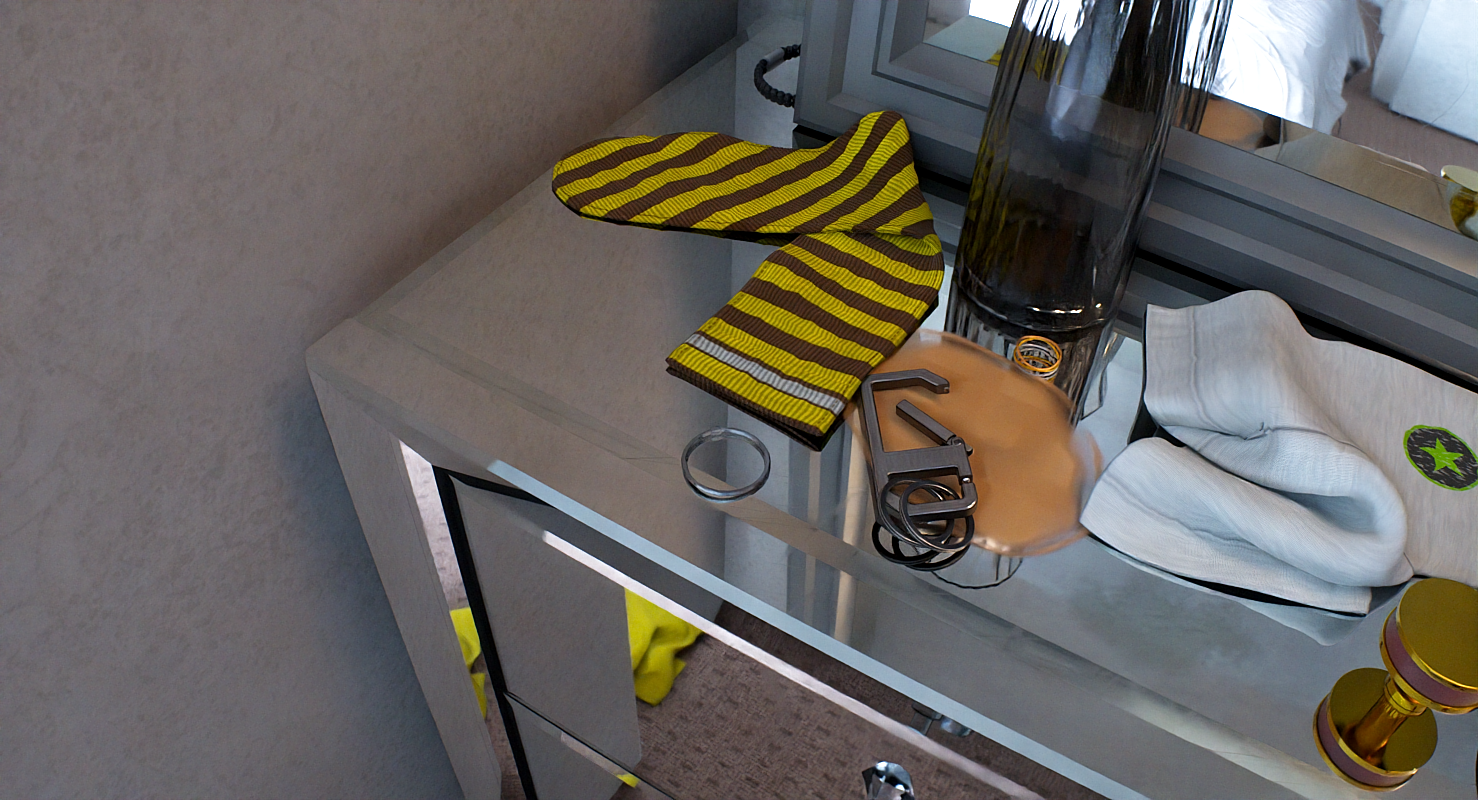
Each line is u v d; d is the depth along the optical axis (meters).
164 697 0.506
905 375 0.444
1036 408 0.444
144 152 0.388
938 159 0.552
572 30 0.589
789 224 0.521
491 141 0.568
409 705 0.716
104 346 0.405
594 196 0.536
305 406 0.523
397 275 0.545
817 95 0.570
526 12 0.549
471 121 0.548
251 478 0.507
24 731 0.432
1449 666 0.314
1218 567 0.383
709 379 0.447
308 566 0.570
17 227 0.352
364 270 0.523
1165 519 0.393
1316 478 0.373
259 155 0.438
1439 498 0.408
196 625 0.509
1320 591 0.375
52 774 0.455
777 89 0.616
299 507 0.546
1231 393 0.402
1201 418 0.412
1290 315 0.463
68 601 0.432
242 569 0.525
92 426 0.414
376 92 0.482
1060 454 0.426
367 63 0.470
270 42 0.419
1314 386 0.439
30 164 0.348
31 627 0.419
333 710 0.640
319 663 0.610
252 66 0.416
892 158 0.539
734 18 0.735
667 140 0.570
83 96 0.356
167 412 0.447
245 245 0.451
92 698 0.463
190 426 0.461
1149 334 0.474
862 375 0.445
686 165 0.557
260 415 0.497
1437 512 0.402
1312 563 0.369
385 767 0.718
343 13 0.446
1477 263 0.436
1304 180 0.466
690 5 0.681
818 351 0.458
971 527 0.396
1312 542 0.368
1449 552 0.388
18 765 0.435
